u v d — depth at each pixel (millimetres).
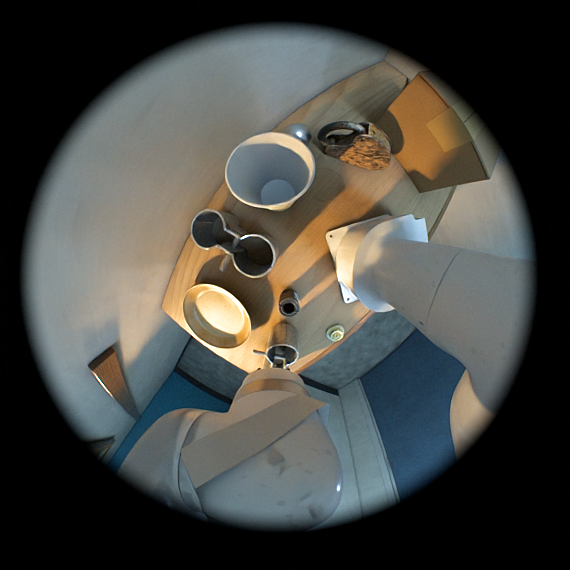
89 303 79
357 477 342
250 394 86
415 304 78
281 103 120
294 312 216
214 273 251
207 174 160
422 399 551
